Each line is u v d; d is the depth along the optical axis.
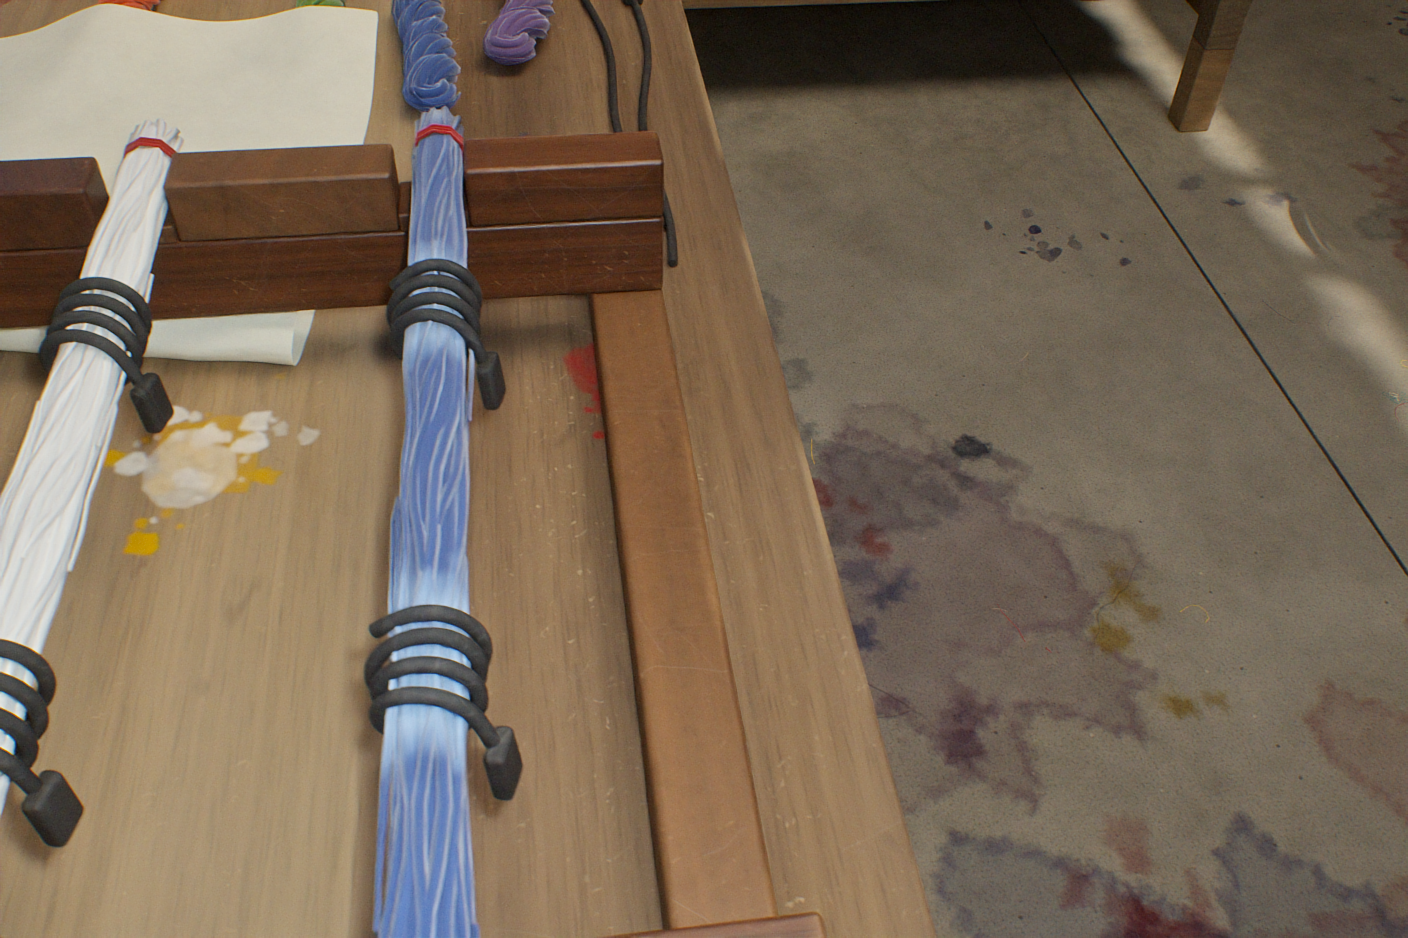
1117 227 1.989
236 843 0.391
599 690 0.435
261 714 0.424
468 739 0.420
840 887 0.387
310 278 0.514
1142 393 1.714
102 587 0.460
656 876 0.388
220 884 0.382
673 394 0.496
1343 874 1.228
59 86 0.690
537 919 0.377
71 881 0.381
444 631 0.327
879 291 1.856
